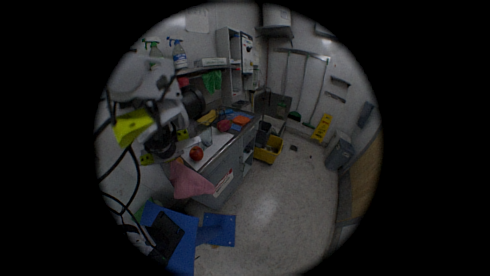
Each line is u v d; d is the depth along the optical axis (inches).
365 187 14.95
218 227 27.14
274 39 36.41
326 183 41.07
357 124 29.99
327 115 46.96
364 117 22.81
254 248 24.20
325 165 49.87
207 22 12.80
